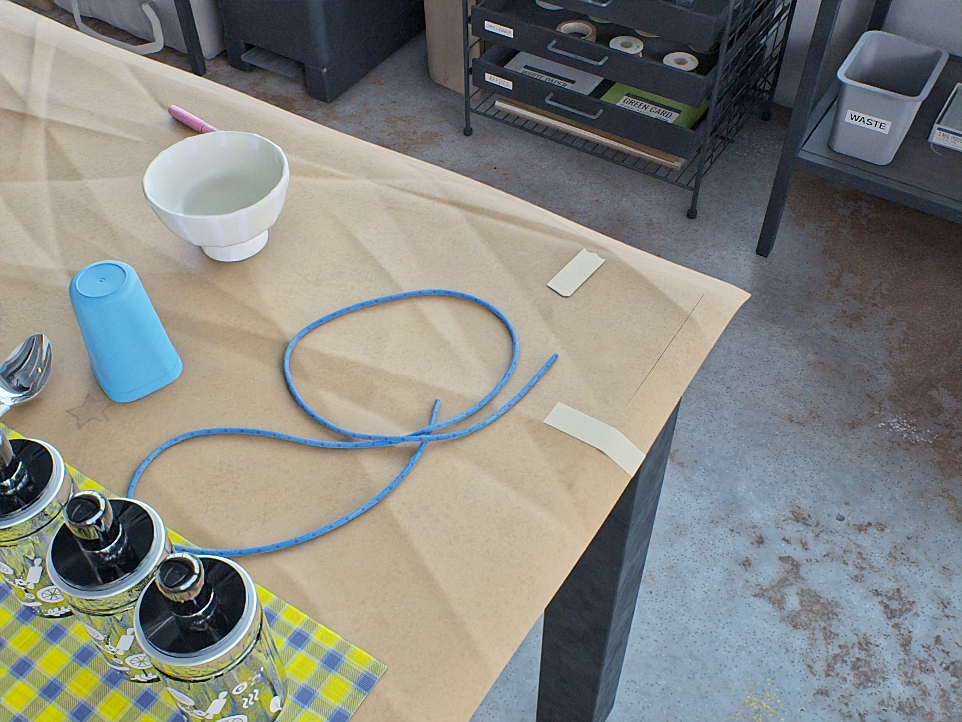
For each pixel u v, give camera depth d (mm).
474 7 2252
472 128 2560
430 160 2471
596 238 926
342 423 766
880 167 1973
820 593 1657
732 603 1647
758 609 1639
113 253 903
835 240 2249
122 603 551
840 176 1976
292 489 726
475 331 830
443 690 624
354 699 617
